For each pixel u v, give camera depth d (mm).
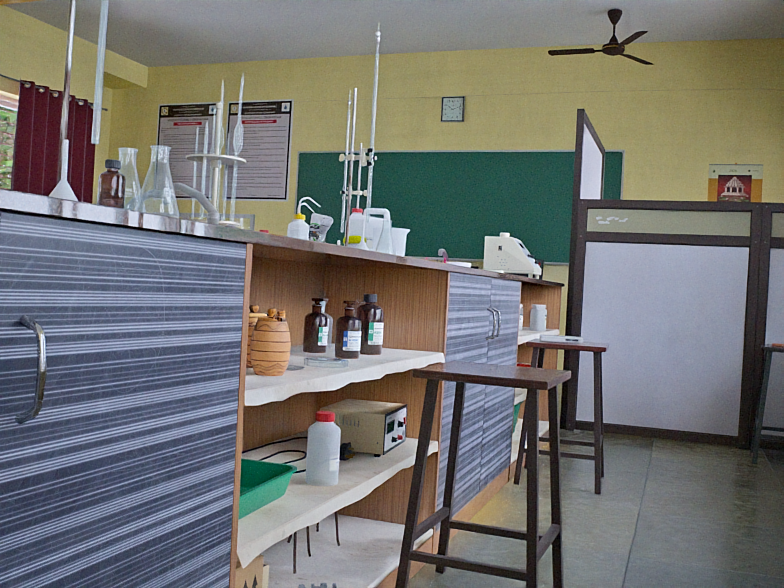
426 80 9164
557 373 2123
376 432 2181
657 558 2579
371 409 2254
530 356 4779
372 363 2001
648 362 4858
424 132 9164
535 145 8727
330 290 2606
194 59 9997
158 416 1132
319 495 1761
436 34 8513
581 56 8570
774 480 3833
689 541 2780
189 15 8301
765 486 3695
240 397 1342
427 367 2095
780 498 3470
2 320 859
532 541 1921
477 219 8919
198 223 1179
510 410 3494
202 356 1229
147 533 1120
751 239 4652
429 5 7645
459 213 8991
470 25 8158
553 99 8667
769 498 3462
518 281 3504
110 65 9799
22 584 903
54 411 940
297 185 9681
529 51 8763
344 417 2207
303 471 1972
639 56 8363
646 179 8324
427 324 2492
